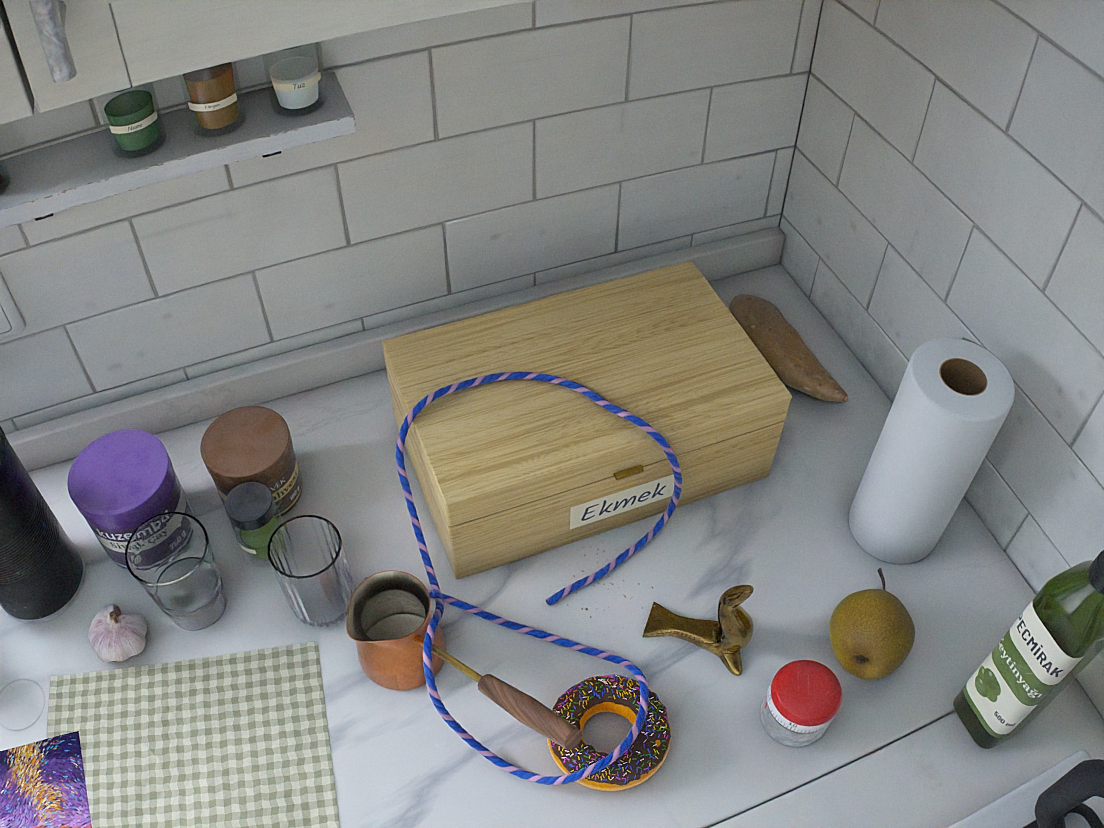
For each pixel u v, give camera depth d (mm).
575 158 1003
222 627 869
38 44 409
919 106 874
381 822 752
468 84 888
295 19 458
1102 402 754
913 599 897
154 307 929
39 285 853
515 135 953
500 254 1062
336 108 779
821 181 1078
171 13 428
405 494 888
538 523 890
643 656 859
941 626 876
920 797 764
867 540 921
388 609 870
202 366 1010
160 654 847
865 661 803
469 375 913
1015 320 836
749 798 769
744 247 1168
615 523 943
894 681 839
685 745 802
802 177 1114
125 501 834
